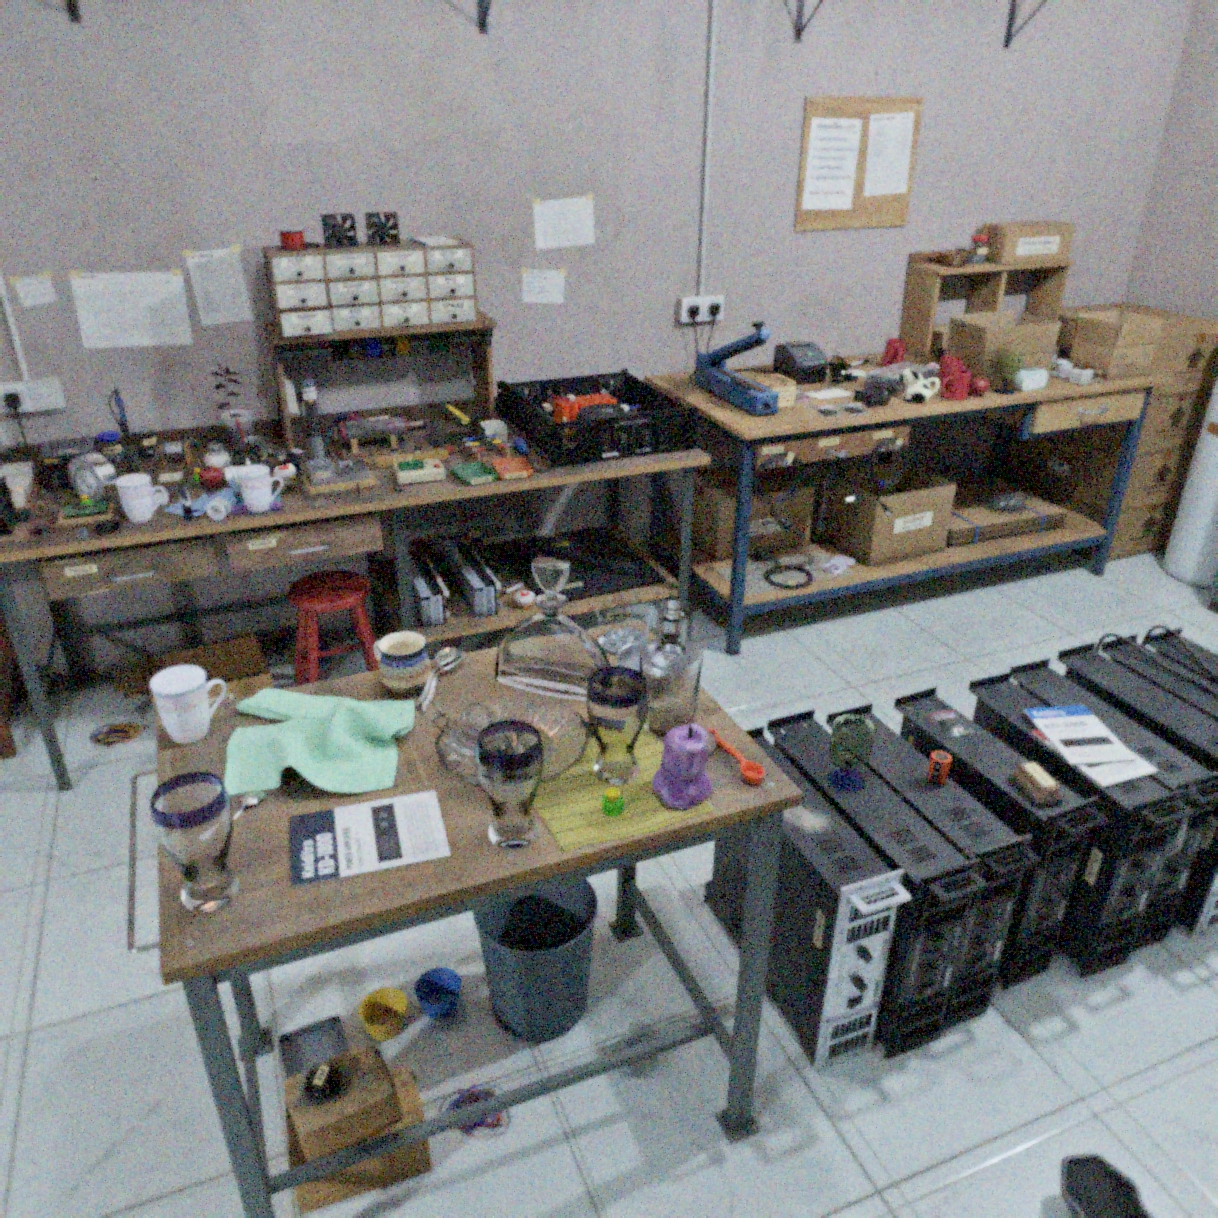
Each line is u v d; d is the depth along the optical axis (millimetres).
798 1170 1866
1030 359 3668
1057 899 2174
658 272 3643
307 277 2933
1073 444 4304
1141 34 4009
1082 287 4459
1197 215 4181
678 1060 2079
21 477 2835
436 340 3288
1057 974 2287
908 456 3420
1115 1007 2204
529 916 2244
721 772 1595
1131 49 4021
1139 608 3939
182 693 1603
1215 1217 1790
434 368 3473
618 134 3373
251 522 2685
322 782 1533
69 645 3344
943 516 3836
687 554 3376
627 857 1497
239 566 2768
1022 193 4116
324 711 1705
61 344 2998
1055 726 2317
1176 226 4277
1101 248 4405
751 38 3408
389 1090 1787
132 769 2971
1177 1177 1857
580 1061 2076
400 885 1363
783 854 2025
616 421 3076
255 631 3634
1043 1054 2095
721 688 3392
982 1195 1825
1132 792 2123
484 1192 1826
